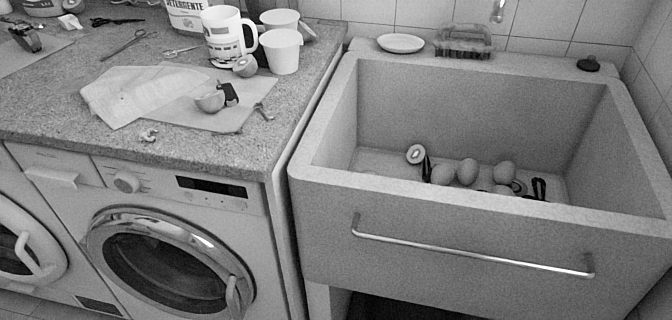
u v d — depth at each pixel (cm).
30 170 90.2
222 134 77.4
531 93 103.3
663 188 72.0
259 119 80.9
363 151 126.1
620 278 72.3
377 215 75.9
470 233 73.4
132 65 97.0
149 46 104.2
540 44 107.3
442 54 108.8
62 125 79.6
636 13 97.7
